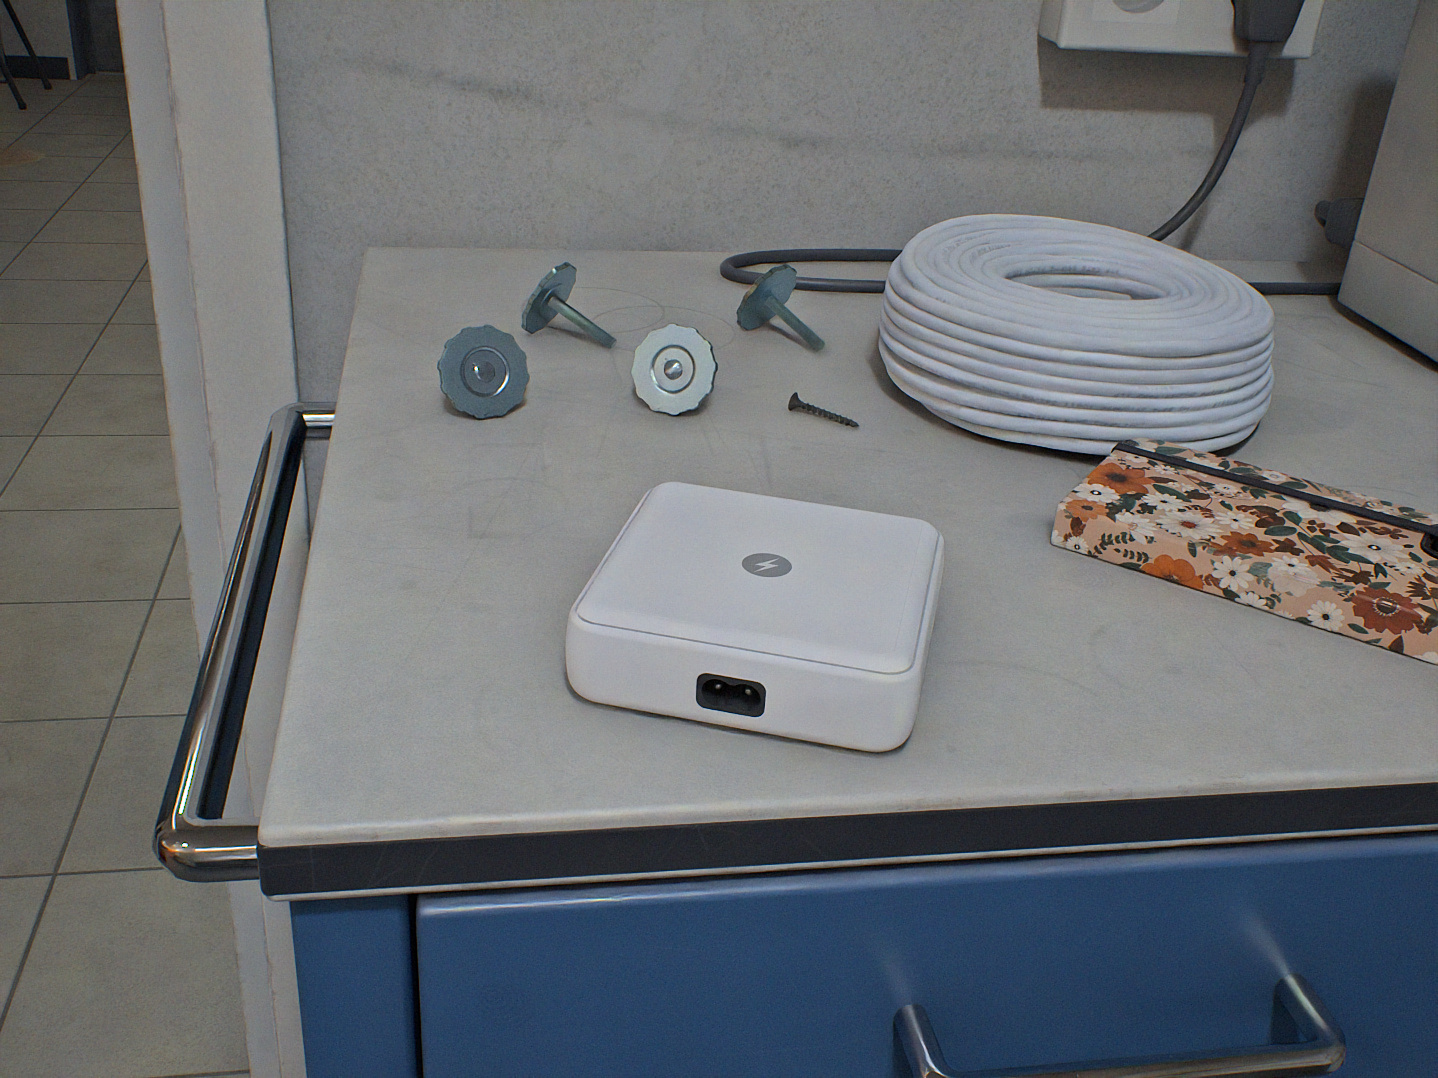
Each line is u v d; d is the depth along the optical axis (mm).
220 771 470
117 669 1922
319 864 355
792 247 849
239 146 760
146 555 2200
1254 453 601
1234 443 588
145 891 1551
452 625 438
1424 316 711
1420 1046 459
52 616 2029
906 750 396
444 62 768
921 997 410
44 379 2783
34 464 2453
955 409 588
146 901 1538
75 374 2816
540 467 543
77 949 1470
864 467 563
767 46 792
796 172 828
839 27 794
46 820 1643
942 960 405
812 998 403
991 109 830
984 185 851
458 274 746
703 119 805
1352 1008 445
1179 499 515
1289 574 470
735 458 562
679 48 785
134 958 1464
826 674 379
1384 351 733
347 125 775
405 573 465
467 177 798
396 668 415
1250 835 405
